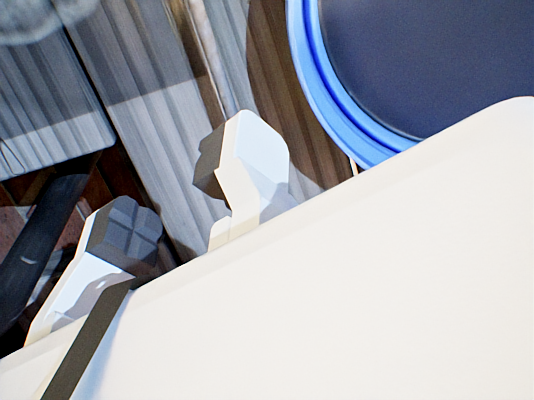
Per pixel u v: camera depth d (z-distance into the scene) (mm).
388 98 260
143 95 259
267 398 68
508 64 252
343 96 250
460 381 52
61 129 266
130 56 249
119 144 303
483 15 239
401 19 240
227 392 73
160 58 250
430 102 261
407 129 269
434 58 249
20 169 276
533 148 58
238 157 120
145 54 249
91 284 155
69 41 252
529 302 51
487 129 64
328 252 73
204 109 264
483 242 57
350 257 69
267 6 241
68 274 153
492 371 50
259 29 246
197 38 247
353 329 64
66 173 325
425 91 258
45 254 270
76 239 468
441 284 58
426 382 54
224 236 106
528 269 52
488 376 50
